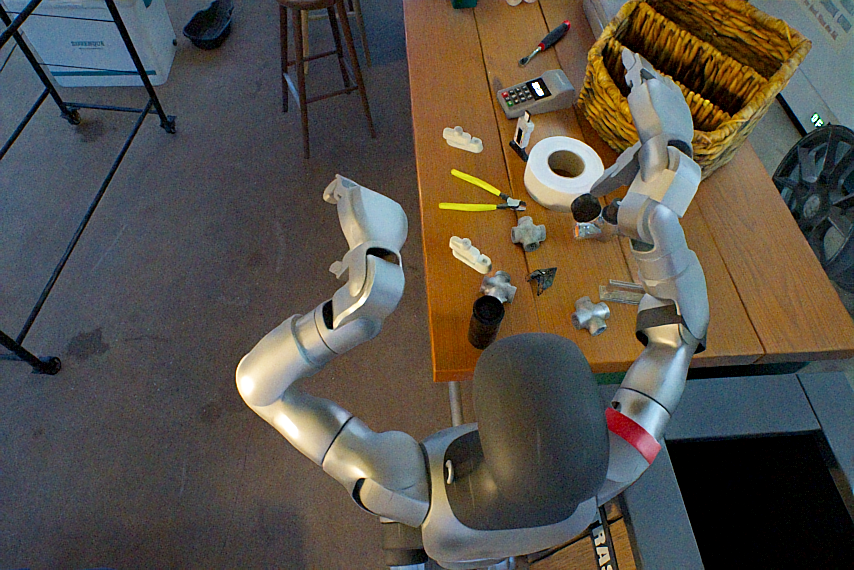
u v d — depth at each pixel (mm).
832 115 2381
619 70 1104
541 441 385
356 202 574
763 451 1101
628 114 1044
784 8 2634
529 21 1390
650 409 583
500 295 893
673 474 849
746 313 926
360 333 551
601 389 923
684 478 1327
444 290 925
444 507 539
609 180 659
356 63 2163
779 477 1059
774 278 969
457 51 1305
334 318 552
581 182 1005
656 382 592
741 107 1003
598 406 408
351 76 2343
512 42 1335
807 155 2013
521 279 944
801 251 1006
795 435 919
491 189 1041
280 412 584
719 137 965
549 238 998
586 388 409
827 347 895
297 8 1880
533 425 389
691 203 1061
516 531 537
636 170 636
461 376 864
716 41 1053
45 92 2219
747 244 1010
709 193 1079
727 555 1220
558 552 1210
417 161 1094
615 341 885
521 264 962
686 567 777
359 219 562
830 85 2382
